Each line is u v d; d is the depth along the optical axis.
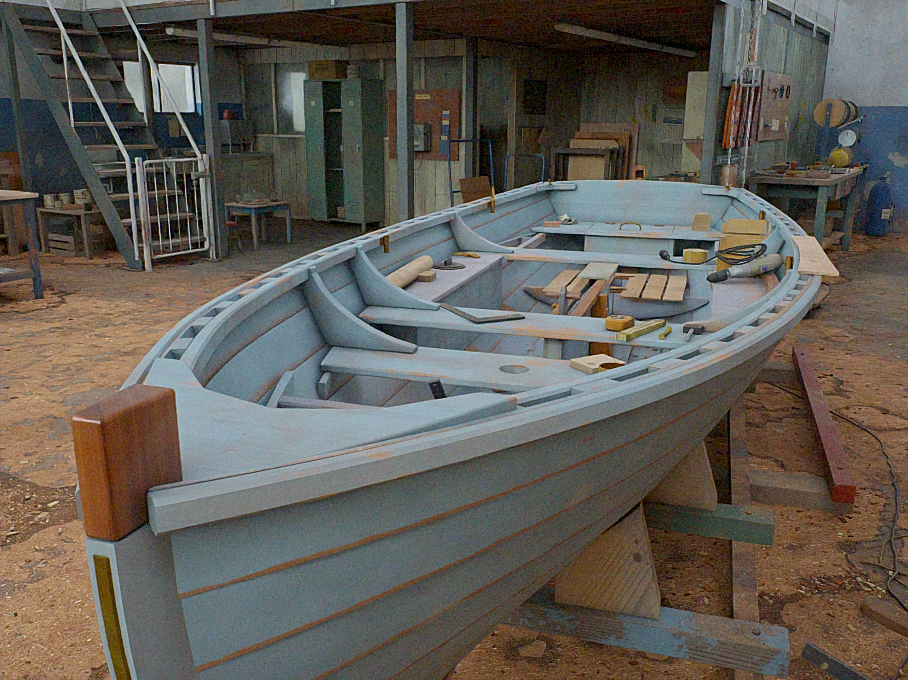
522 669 2.087
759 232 3.571
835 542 2.735
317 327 2.230
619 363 1.989
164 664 0.712
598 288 3.125
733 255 3.345
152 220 7.607
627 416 1.140
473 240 3.795
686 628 1.840
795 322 1.686
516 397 0.992
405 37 6.325
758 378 4.410
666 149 11.130
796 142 9.109
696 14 7.222
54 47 8.896
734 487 2.706
